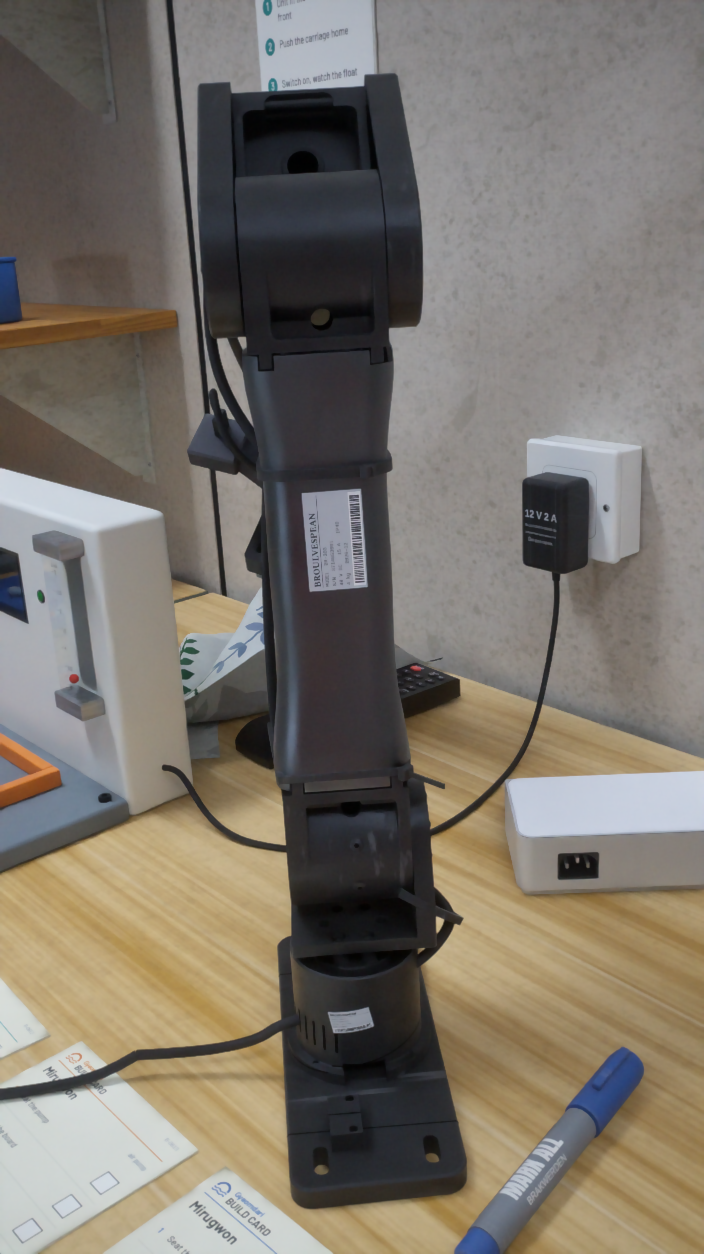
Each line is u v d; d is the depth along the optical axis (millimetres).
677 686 901
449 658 1086
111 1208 511
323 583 510
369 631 518
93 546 776
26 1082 587
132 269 1311
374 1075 565
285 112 533
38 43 1198
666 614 892
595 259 858
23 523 846
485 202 920
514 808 739
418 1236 489
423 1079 561
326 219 463
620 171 824
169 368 1307
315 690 524
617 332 860
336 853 543
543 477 874
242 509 1272
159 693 830
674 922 687
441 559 1060
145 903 736
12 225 1488
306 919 573
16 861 784
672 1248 477
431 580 1077
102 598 786
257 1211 504
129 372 1345
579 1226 489
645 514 883
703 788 748
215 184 471
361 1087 558
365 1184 503
